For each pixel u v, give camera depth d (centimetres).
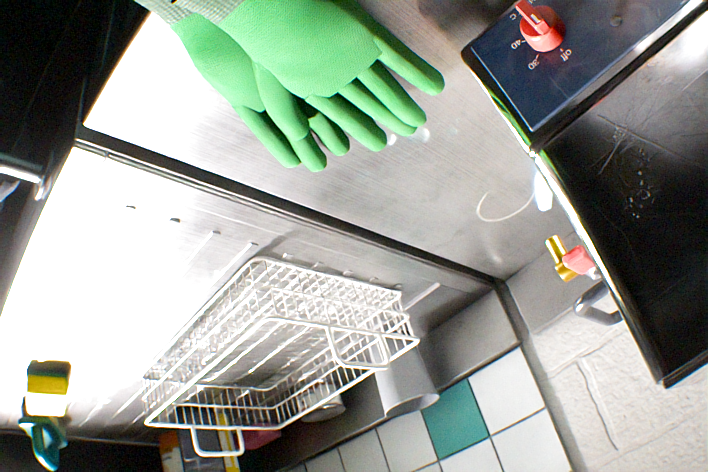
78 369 61.3
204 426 69.9
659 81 24.4
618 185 25.3
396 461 80.4
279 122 34.2
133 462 120.2
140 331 57.9
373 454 83.9
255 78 31.5
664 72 24.3
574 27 28.8
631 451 56.1
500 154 49.5
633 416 57.4
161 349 62.8
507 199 56.5
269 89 31.7
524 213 60.1
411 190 50.2
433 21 34.7
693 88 22.9
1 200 43.6
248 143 39.3
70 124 36.7
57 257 43.2
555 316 67.0
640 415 56.7
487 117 44.6
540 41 29.1
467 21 35.4
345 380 88.6
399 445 80.9
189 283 52.9
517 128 30.7
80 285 47.2
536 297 69.7
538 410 66.4
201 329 61.5
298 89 32.2
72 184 36.4
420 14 33.9
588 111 27.5
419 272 64.1
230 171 41.1
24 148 45.9
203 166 39.7
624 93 25.9
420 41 35.9
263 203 46.7
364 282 62.6
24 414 65.3
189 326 59.2
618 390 59.9
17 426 72.1
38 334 52.1
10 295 44.2
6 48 102.6
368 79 33.1
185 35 29.0
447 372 76.8
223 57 30.3
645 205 23.9
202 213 44.9
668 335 21.6
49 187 36.8
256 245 50.8
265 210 46.5
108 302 51.3
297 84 31.8
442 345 78.7
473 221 58.1
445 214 55.3
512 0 34.6
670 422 53.6
